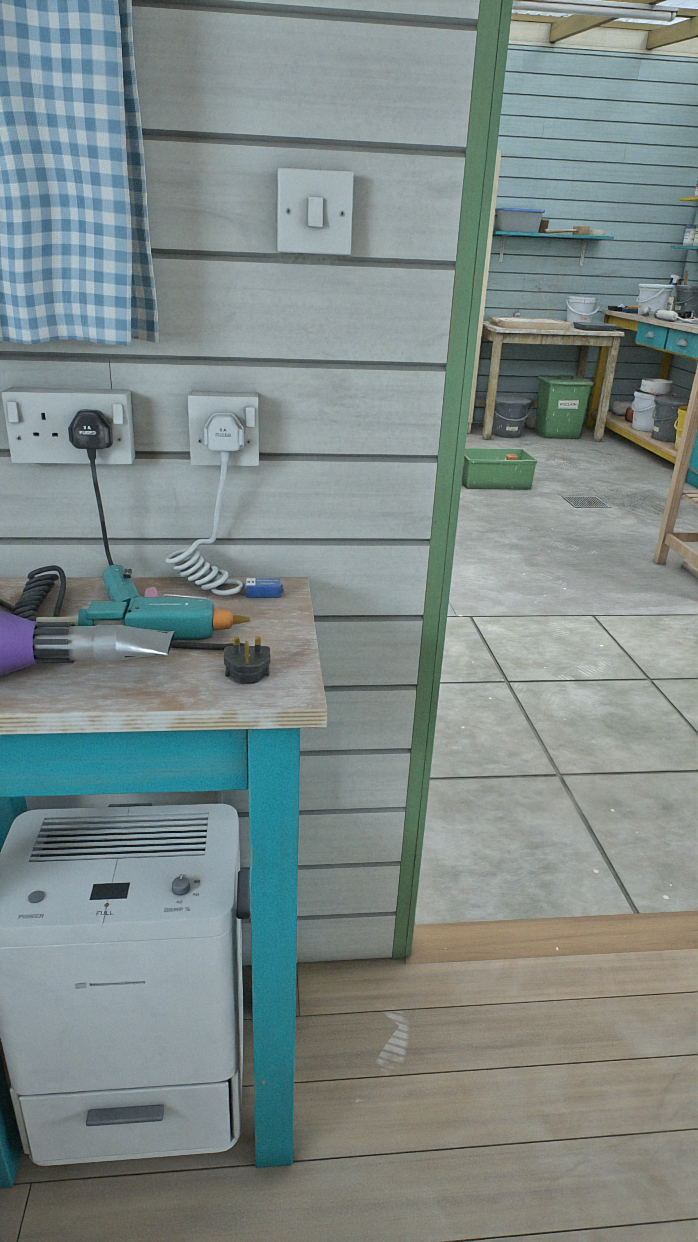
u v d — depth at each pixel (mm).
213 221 908
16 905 918
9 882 950
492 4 844
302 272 941
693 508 4222
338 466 1049
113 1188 1102
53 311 872
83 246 833
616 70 5150
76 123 779
